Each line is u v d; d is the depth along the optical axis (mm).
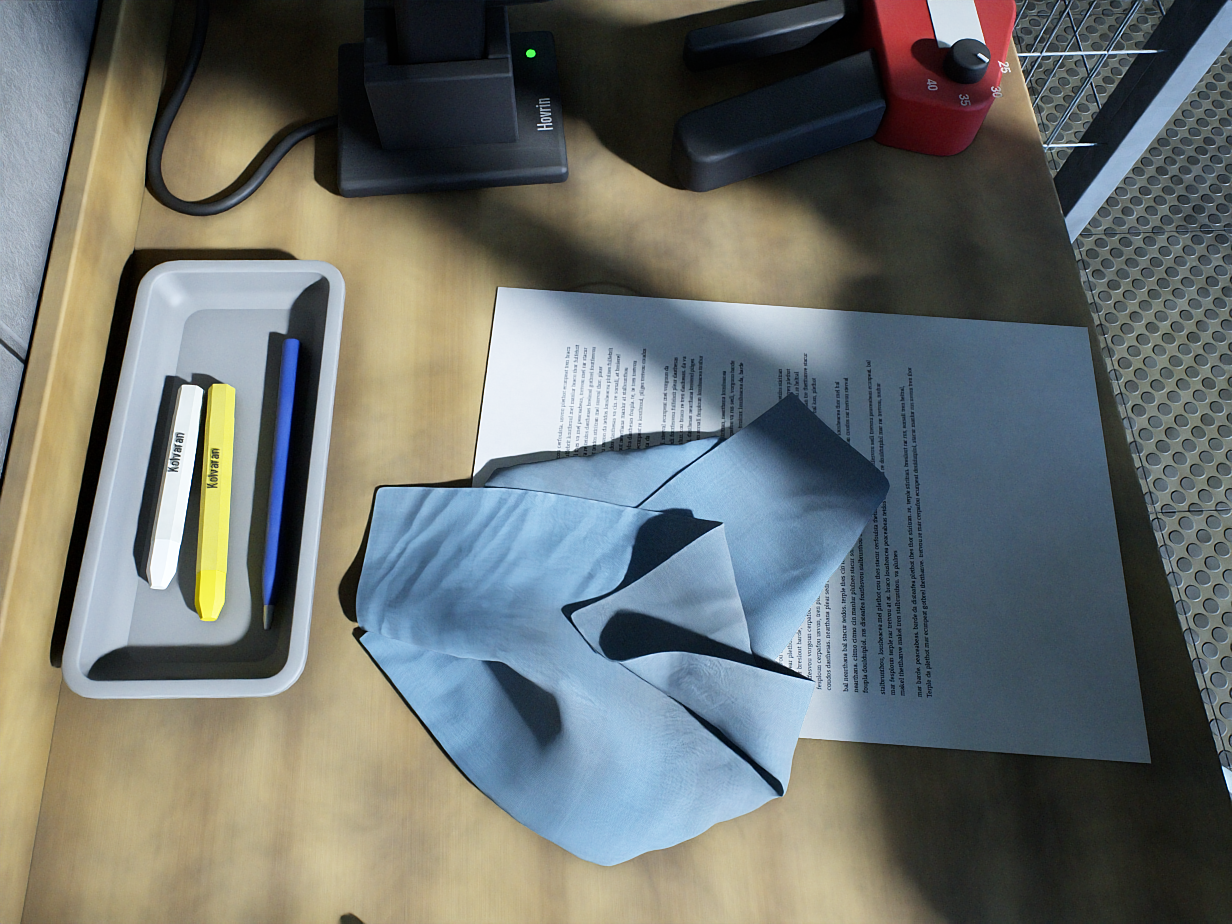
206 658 406
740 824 388
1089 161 1243
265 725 400
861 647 416
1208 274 1596
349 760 395
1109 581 429
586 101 533
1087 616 423
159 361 456
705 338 474
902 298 486
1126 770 398
